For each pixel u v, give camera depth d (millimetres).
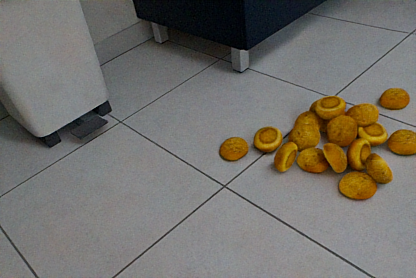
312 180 833
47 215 889
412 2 1331
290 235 742
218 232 774
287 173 860
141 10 1336
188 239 774
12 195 959
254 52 1272
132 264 754
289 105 1036
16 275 781
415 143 821
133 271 742
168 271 729
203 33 1164
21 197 948
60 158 1035
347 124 853
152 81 1247
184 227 798
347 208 766
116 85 1266
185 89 1181
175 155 969
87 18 1269
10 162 1059
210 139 990
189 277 712
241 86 1141
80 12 929
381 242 700
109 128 1099
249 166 896
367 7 1370
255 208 803
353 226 734
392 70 1074
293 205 793
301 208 784
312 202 790
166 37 1426
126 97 1203
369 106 867
